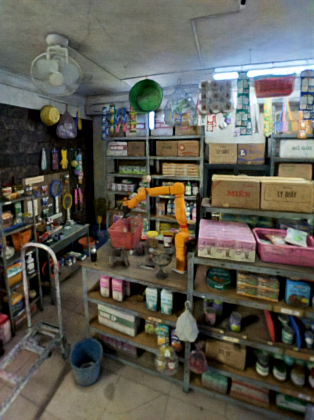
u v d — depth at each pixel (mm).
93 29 1474
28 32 1470
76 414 1364
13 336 1993
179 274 1634
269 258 1356
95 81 2716
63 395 1485
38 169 2762
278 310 1245
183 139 3386
